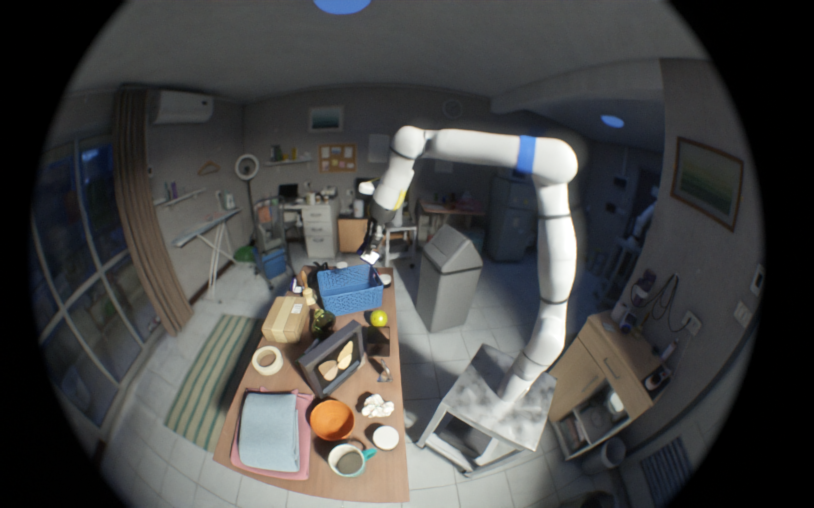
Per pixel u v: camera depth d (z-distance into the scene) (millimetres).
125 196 619
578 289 2257
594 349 694
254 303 1846
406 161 442
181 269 1482
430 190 2956
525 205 2483
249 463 248
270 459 274
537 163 307
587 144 2534
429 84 2178
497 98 2148
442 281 1452
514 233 2667
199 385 902
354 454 369
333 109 2351
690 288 281
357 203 2580
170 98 772
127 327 684
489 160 365
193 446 491
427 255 1613
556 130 2482
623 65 394
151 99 618
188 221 1574
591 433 524
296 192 2677
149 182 851
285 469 270
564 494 363
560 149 274
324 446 381
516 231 2654
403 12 731
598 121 1574
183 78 763
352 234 2752
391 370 634
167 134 1001
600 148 2370
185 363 1006
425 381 1292
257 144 2453
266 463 263
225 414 805
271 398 433
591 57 565
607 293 1792
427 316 1715
